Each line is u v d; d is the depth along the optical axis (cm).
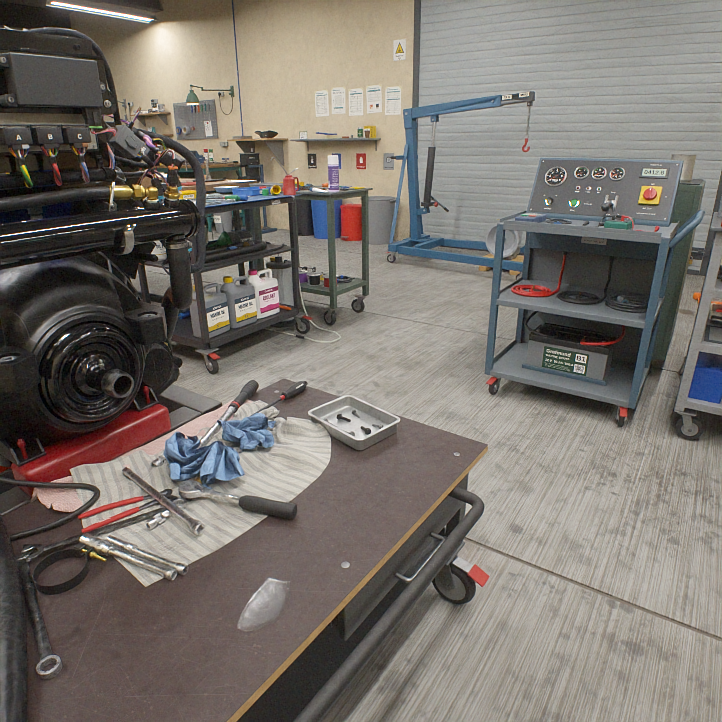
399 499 104.3
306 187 347.8
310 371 275.8
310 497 105.2
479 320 352.4
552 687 112.6
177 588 83.2
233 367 281.7
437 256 490.9
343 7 588.5
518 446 205.4
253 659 71.4
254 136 722.8
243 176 688.1
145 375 127.4
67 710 64.1
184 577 85.4
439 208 595.4
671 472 187.1
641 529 159.5
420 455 119.0
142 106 832.0
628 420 223.3
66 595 81.6
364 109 616.3
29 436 106.6
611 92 464.0
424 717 107.1
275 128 698.2
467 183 567.6
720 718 104.4
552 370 238.4
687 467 189.8
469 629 127.3
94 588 83.0
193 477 109.6
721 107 422.4
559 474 187.5
